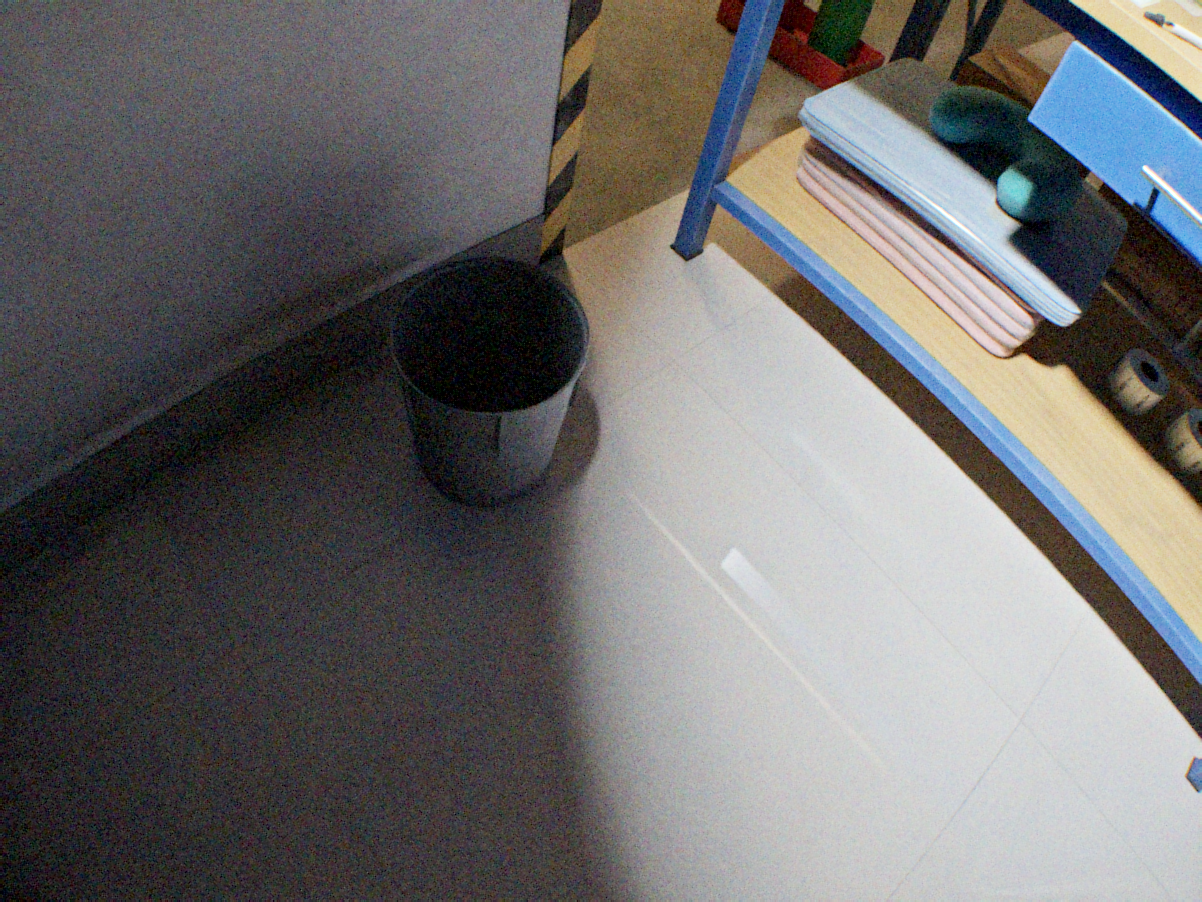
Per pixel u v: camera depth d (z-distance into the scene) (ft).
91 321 2.404
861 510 3.636
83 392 2.597
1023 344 3.621
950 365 3.448
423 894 2.505
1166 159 1.946
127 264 2.357
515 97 3.107
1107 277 4.446
